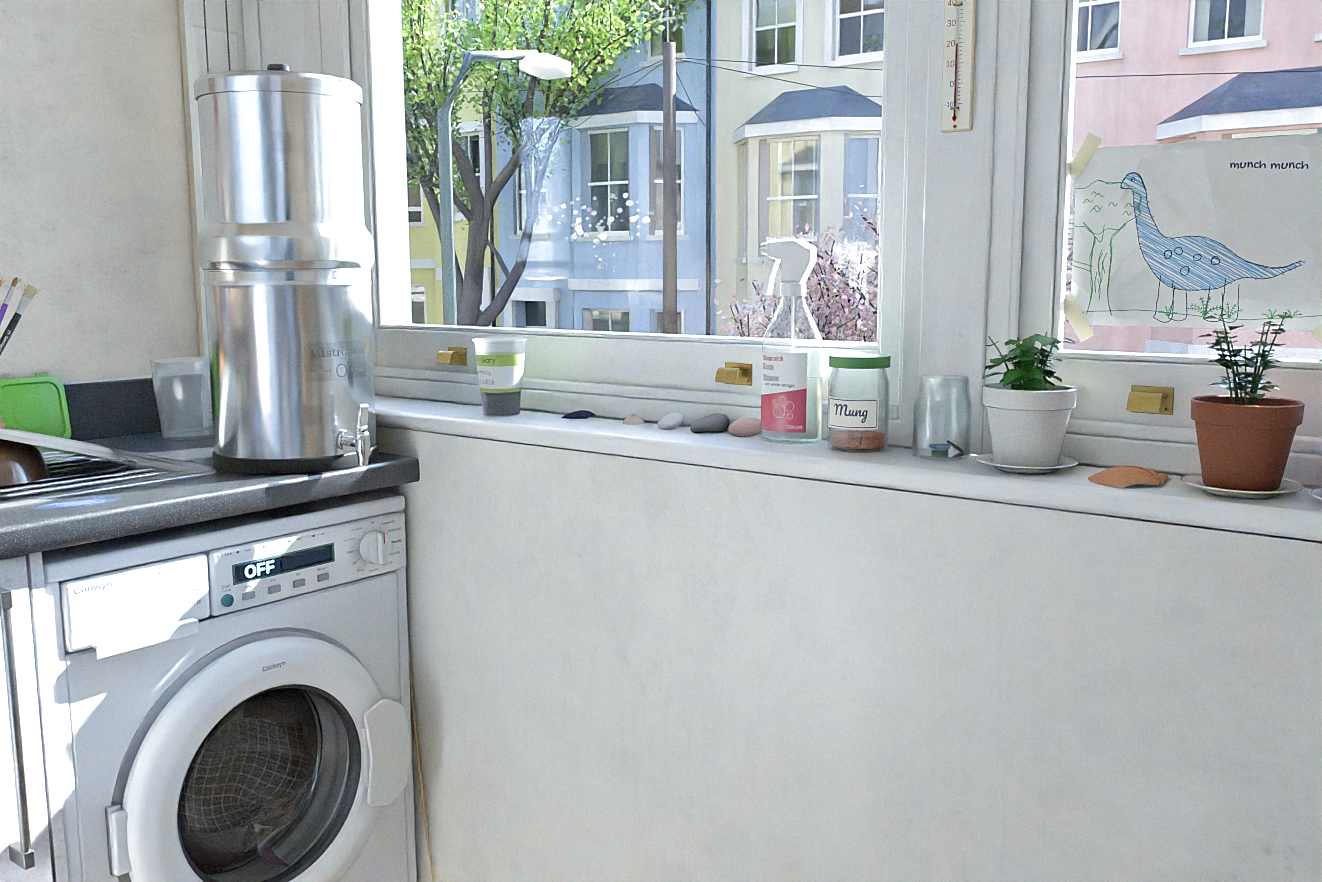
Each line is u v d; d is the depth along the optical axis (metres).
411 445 1.969
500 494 1.850
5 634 1.442
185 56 2.268
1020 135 1.418
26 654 1.504
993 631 1.365
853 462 1.448
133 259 2.237
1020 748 1.361
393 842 2.027
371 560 1.906
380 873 2.010
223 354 1.806
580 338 1.919
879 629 1.458
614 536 1.711
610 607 1.733
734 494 1.570
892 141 1.541
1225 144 1.319
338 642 1.898
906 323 1.536
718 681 1.624
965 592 1.381
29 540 1.475
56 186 2.114
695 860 1.688
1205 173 1.335
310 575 1.837
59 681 1.548
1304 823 1.182
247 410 1.800
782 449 1.544
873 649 1.466
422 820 2.069
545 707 1.843
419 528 1.981
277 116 1.741
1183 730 1.245
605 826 1.792
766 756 1.588
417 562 1.995
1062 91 1.407
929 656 1.419
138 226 2.239
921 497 1.401
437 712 2.009
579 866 1.837
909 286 1.527
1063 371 1.438
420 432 1.951
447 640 1.970
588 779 1.803
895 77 1.528
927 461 1.445
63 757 1.561
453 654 1.965
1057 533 1.304
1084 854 1.328
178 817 1.666
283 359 1.786
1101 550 1.276
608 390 1.870
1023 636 1.343
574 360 1.933
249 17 2.331
